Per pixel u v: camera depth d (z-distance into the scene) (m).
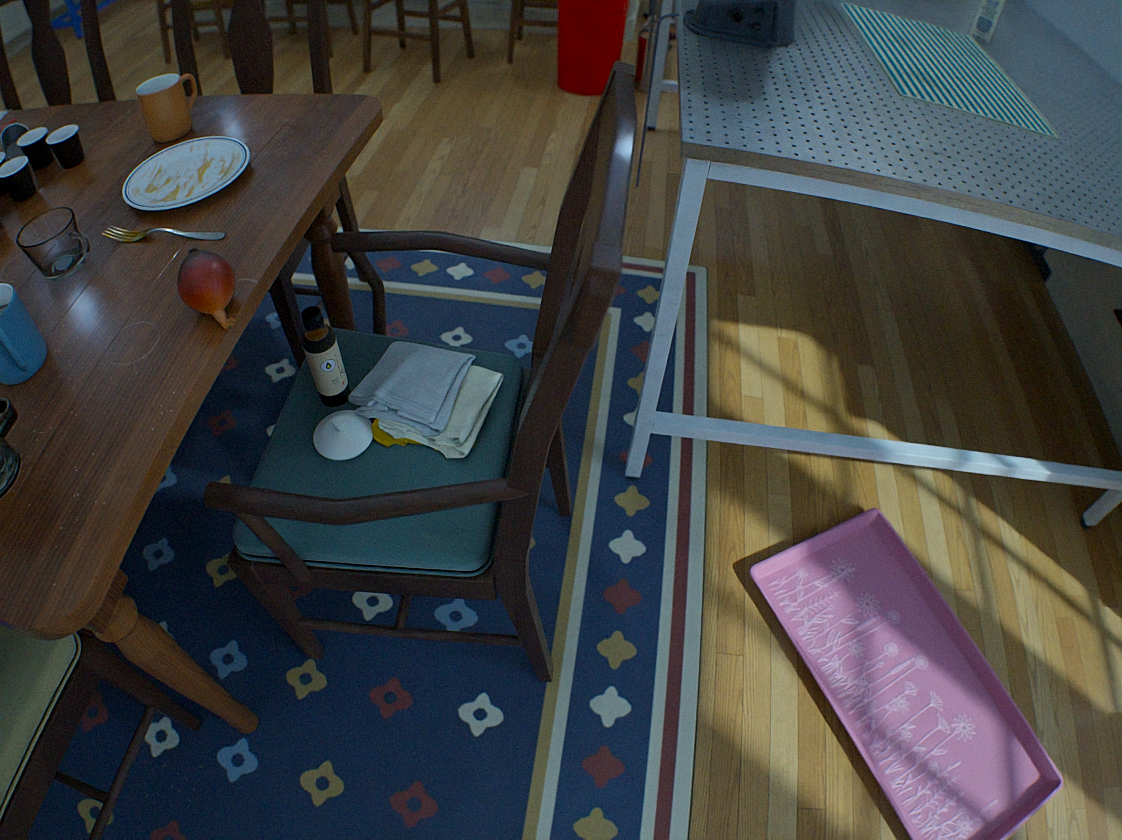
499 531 0.816
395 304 1.878
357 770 1.136
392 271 1.966
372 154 2.391
